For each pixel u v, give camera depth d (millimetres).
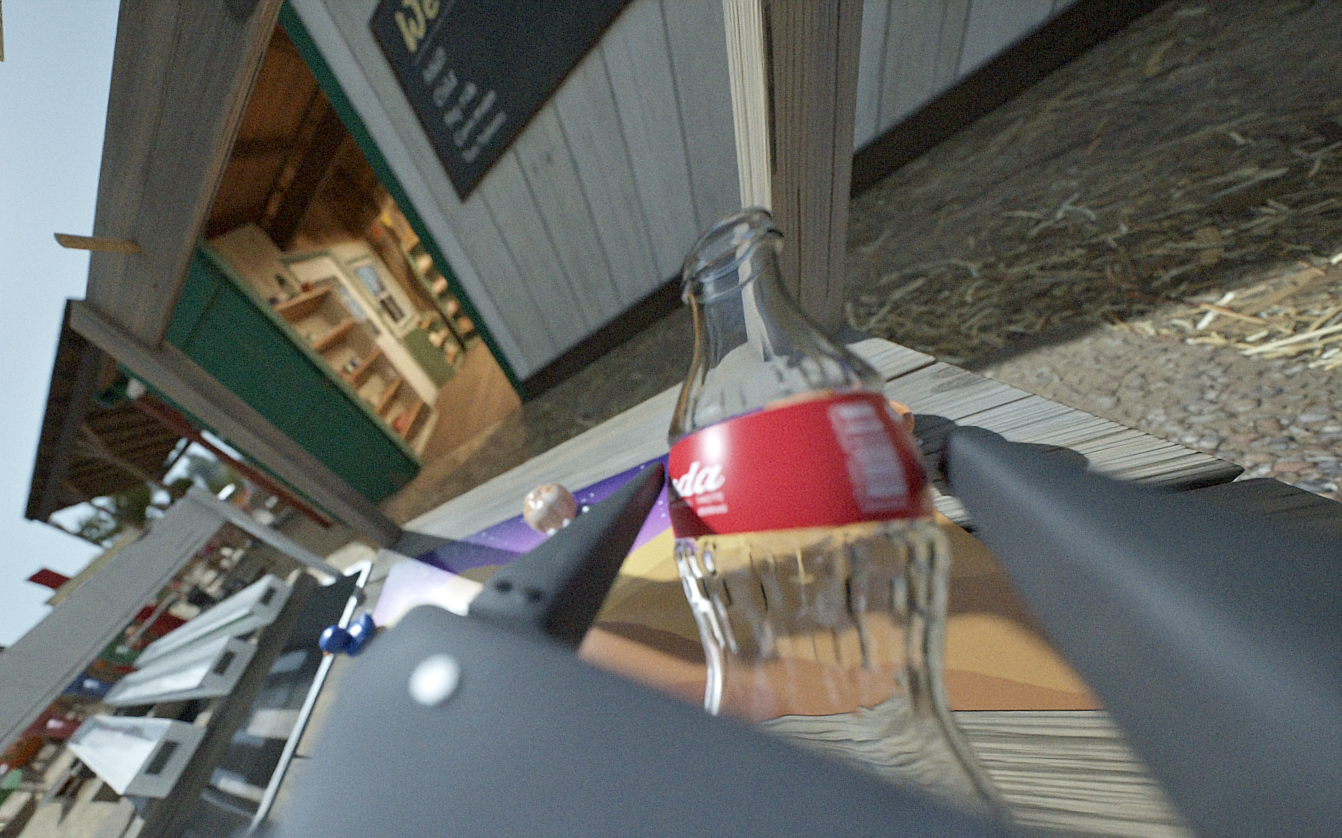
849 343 296
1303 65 668
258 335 2018
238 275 1917
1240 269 551
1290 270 517
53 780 5143
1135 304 607
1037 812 123
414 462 2753
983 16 1022
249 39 233
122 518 6895
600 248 1563
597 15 1096
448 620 51
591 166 1368
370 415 2473
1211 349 516
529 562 69
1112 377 566
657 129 1272
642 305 1709
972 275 833
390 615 516
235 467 3128
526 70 1198
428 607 57
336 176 3977
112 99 264
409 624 54
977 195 971
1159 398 519
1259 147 632
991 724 139
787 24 195
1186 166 688
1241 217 589
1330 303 476
